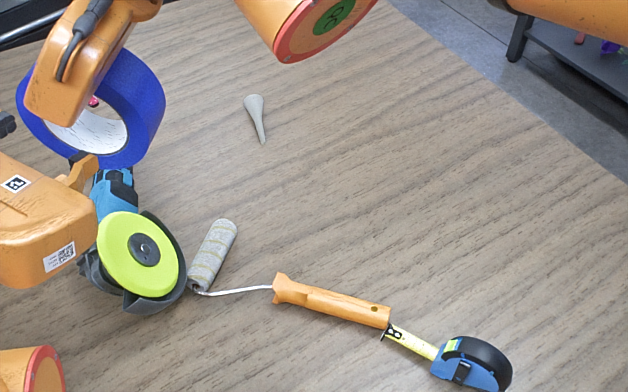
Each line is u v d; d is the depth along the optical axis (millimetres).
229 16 1234
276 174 946
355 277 823
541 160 981
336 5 325
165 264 749
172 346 749
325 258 842
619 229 890
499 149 996
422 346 742
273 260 838
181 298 794
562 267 842
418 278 824
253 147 984
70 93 400
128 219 740
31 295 791
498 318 786
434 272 831
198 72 1110
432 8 2903
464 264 842
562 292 815
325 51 1163
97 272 726
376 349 753
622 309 800
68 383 714
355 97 1074
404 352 751
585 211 912
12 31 1257
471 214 902
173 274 749
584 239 876
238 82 1094
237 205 902
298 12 304
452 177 951
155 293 712
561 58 2399
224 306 788
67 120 418
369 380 726
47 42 380
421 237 871
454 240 869
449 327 776
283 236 866
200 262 788
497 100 1079
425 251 855
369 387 720
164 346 748
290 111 1045
